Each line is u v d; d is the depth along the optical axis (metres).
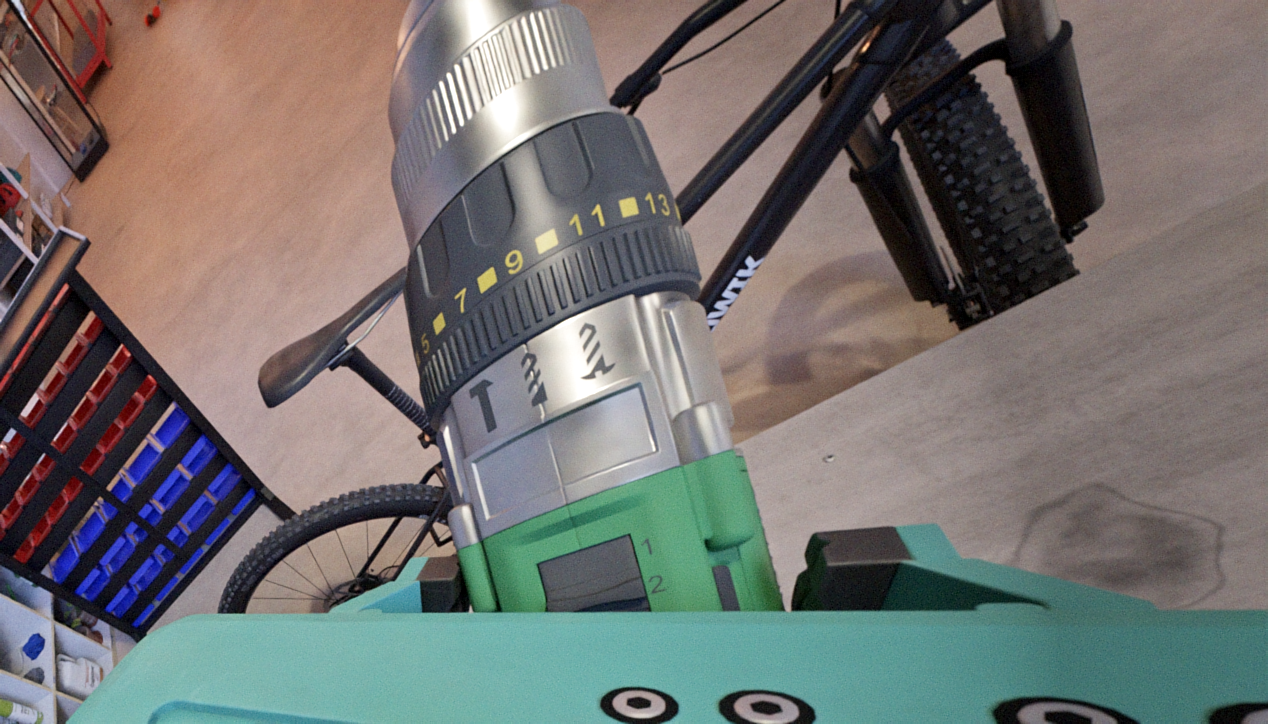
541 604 0.122
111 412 1.757
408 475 1.821
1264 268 0.321
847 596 0.097
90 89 5.689
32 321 1.316
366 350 2.110
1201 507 0.311
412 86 0.130
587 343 0.110
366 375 0.886
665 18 1.718
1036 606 0.073
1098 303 0.357
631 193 0.107
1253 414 0.309
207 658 0.123
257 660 0.115
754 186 1.413
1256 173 0.926
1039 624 0.063
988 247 0.674
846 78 0.646
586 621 0.090
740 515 0.102
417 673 0.093
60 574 2.227
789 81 0.642
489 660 0.090
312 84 2.937
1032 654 0.060
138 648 0.139
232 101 3.491
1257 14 0.976
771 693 0.067
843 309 1.224
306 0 3.261
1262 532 0.297
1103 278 0.359
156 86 4.460
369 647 0.105
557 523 0.115
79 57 5.439
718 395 0.110
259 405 2.421
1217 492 0.309
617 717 0.072
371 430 1.977
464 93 0.119
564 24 0.114
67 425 1.905
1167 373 0.332
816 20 1.437
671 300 0.109
